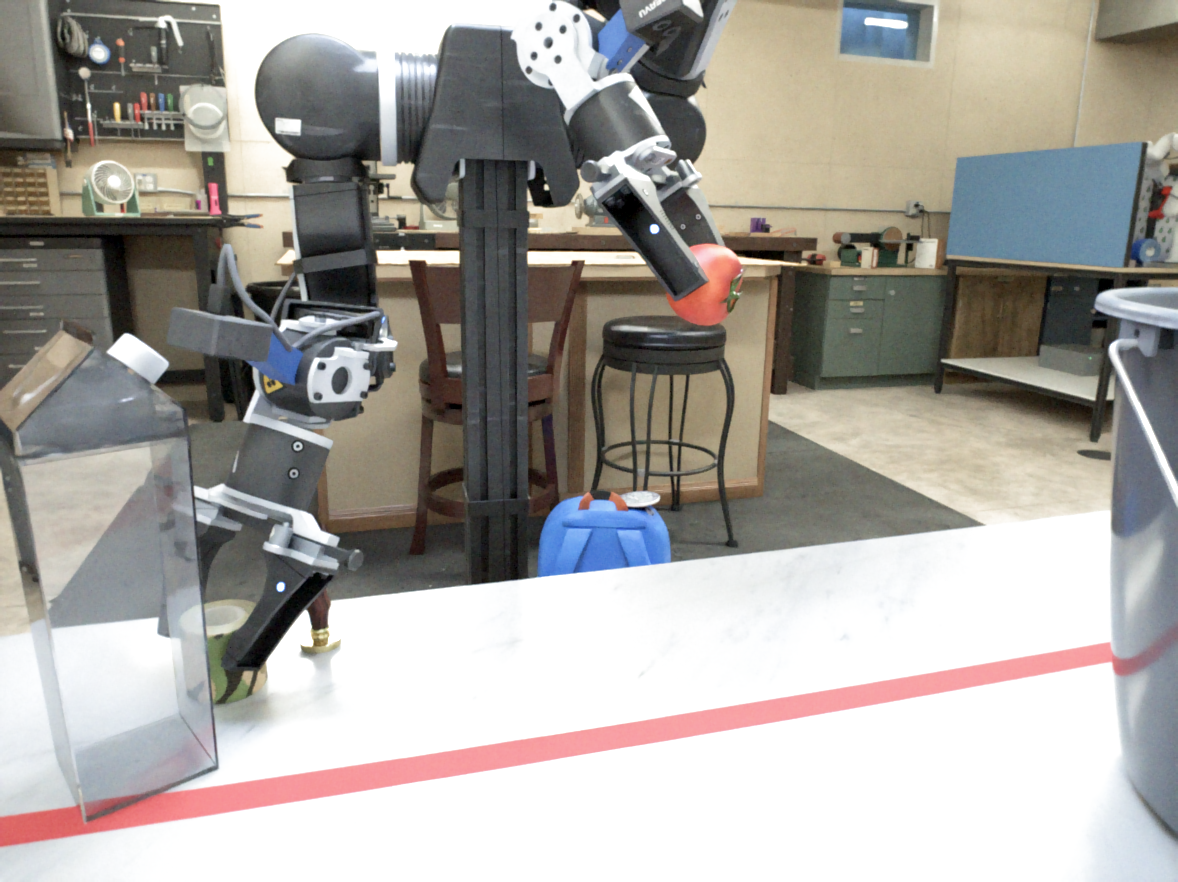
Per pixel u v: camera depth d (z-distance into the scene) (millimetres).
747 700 541
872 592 703
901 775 468
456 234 4399
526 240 778
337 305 618
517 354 802
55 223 3831
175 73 4308
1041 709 534
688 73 738
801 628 639
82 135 4252
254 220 4660
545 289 2289
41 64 3888
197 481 3319
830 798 449
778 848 412
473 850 407
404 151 737
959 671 579
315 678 557
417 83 707
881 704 538
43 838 406
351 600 672
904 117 5677
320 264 729
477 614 653
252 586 2393
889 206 5807
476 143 722
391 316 2703
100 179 3985
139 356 413
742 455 3208
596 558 1872
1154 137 6339
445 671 569
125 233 3958
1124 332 387
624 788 455
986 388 5582
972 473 3649
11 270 3849
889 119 5648
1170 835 422
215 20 4303
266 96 684
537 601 677
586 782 459
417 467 2848
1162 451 351
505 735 500
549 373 2428
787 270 5052
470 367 794
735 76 5265
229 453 3716
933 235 5967
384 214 4854
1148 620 403
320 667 571
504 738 497
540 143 736
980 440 4216
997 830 425
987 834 422
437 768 468
